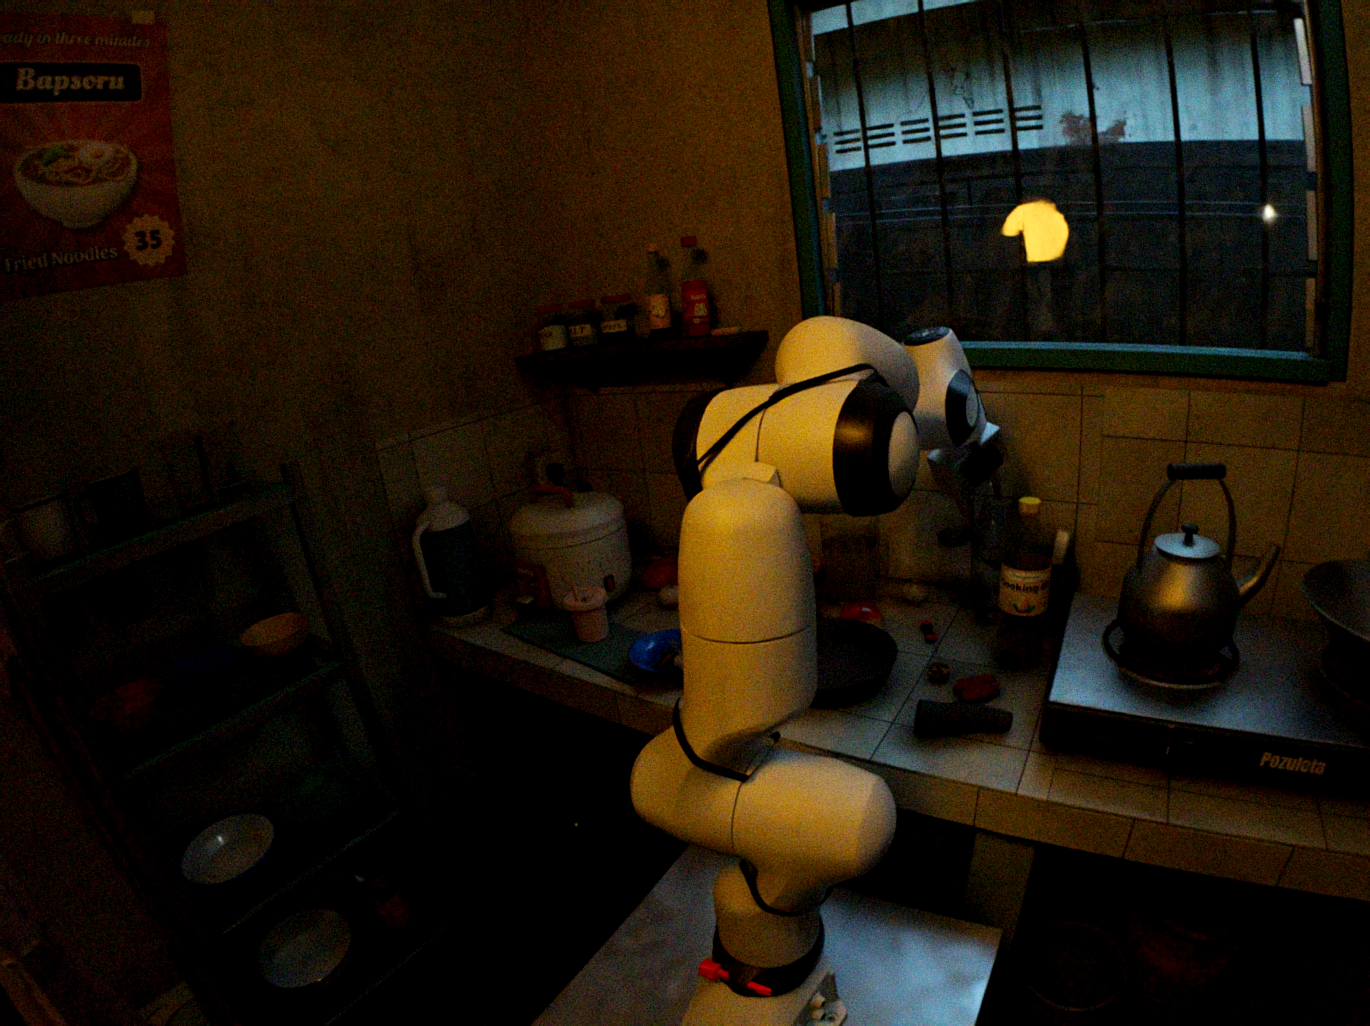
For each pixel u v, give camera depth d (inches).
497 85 55.50
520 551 53.88
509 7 54.52
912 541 53.00
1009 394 44.79
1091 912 49.89
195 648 40.10
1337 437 32.57
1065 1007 34.40
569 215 60.72
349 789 44.65
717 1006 24.32
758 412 21.08
